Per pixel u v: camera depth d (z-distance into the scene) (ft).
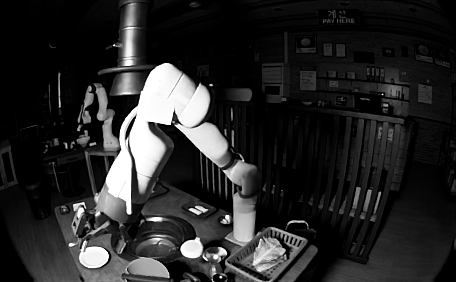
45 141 8.363
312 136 5.393
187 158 14.064
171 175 11.381
